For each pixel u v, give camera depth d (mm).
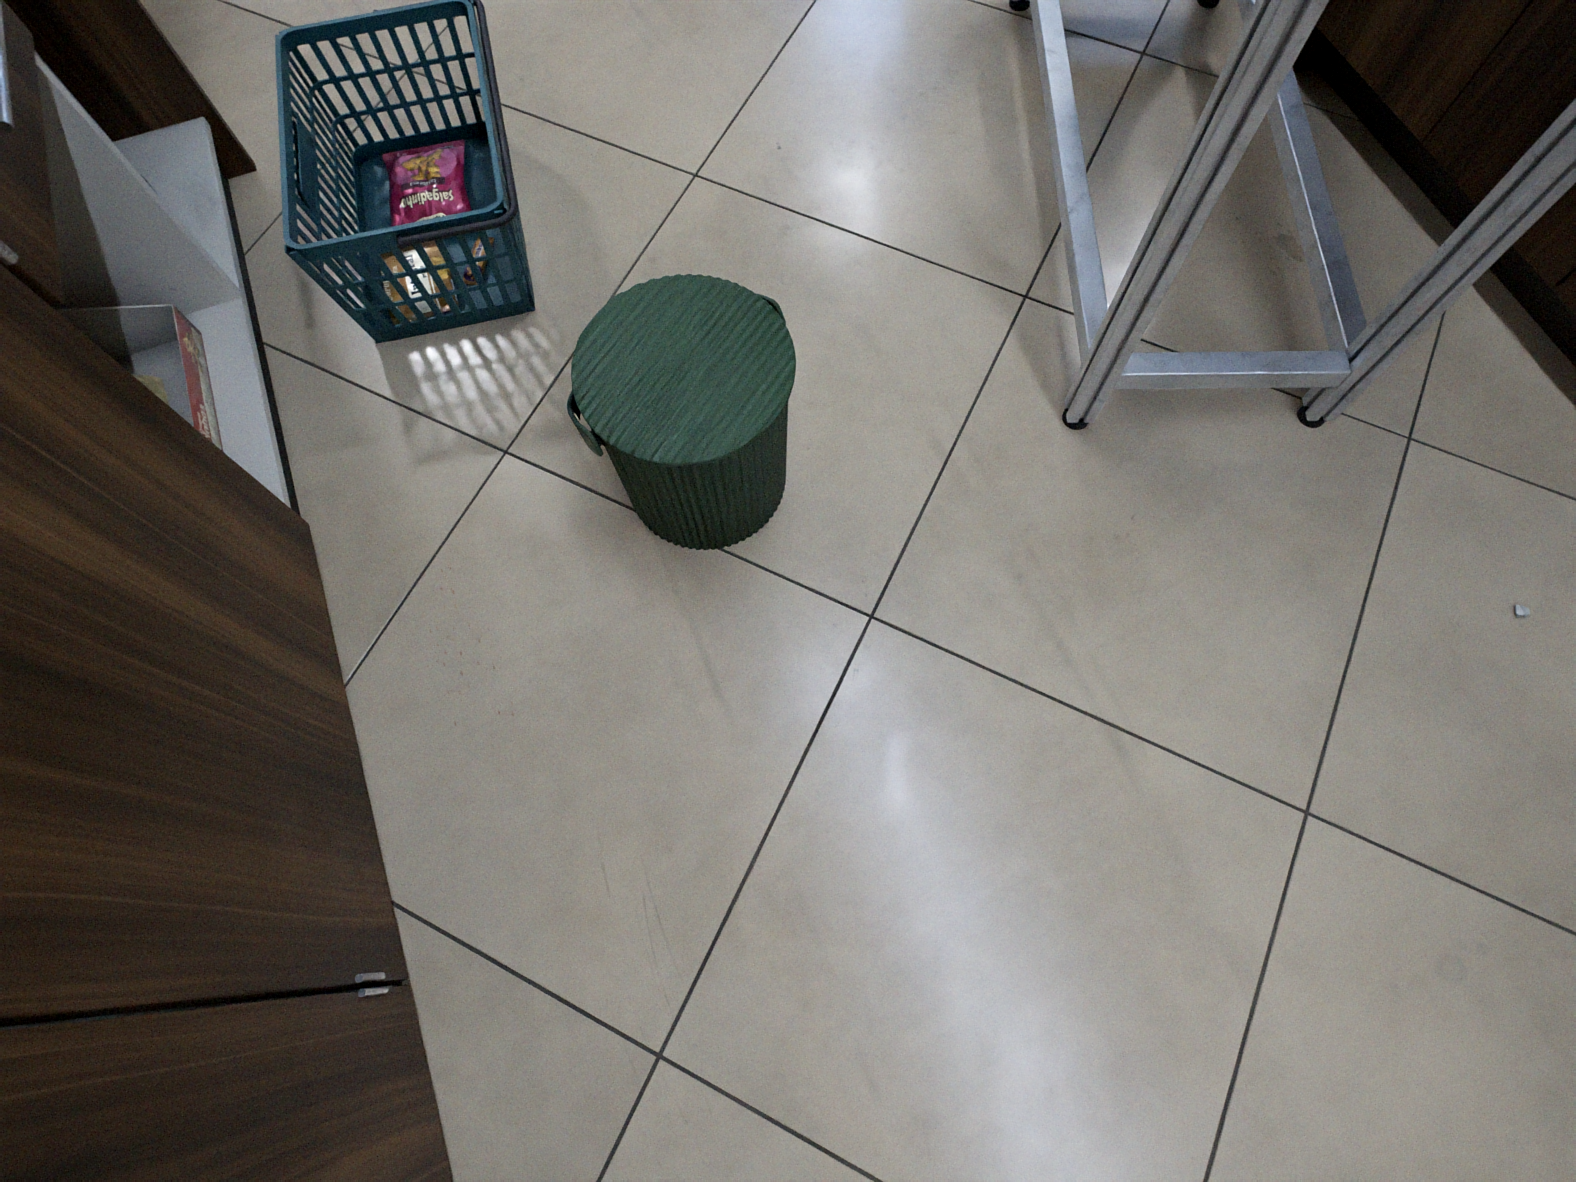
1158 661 1199
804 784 1148
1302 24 742
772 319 1071
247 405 1236
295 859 836
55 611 640
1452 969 1054
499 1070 1034
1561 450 1305
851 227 1482
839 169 1529
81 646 653
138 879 622
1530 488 1283
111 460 781
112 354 1255
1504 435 1316
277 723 898
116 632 699
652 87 1609
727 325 1070
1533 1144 988
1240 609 1224
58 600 647
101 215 1124
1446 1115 1000
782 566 1260
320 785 940
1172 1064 1024
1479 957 1059
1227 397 1348
